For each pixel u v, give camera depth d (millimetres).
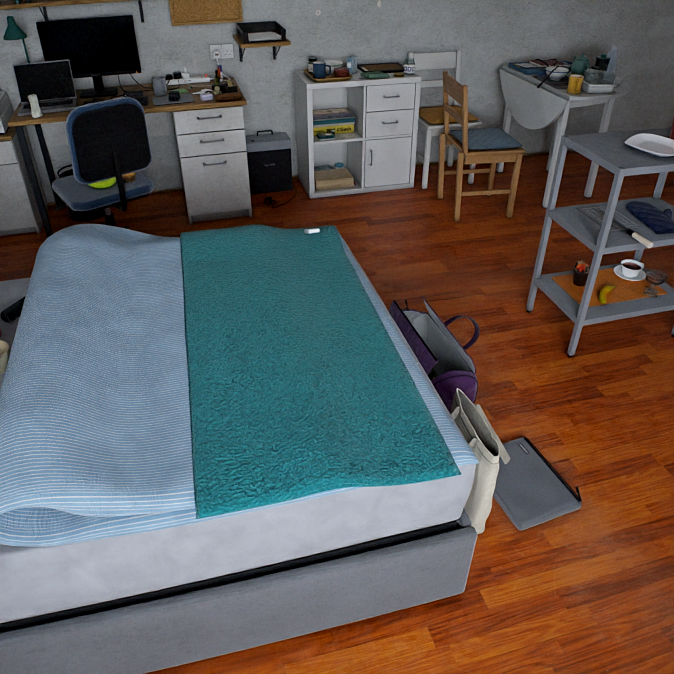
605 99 3543
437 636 1679
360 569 1530
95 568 1298
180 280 1971
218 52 3781
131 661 1508
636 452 2238
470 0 4028
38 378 1395
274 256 2095
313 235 2268
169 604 1422
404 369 1647
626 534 1945
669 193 4234
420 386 1596
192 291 1910
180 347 1680
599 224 2554
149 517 1261
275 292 1887
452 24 4092
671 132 2443
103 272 1906
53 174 3891
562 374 2610
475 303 3066
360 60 4075
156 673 1593
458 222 3827
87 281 1815
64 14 3466
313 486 1256
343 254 2170
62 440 1280
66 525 1250
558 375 2605
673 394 2500
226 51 3814
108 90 3629
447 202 4077
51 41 3389
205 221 3847
